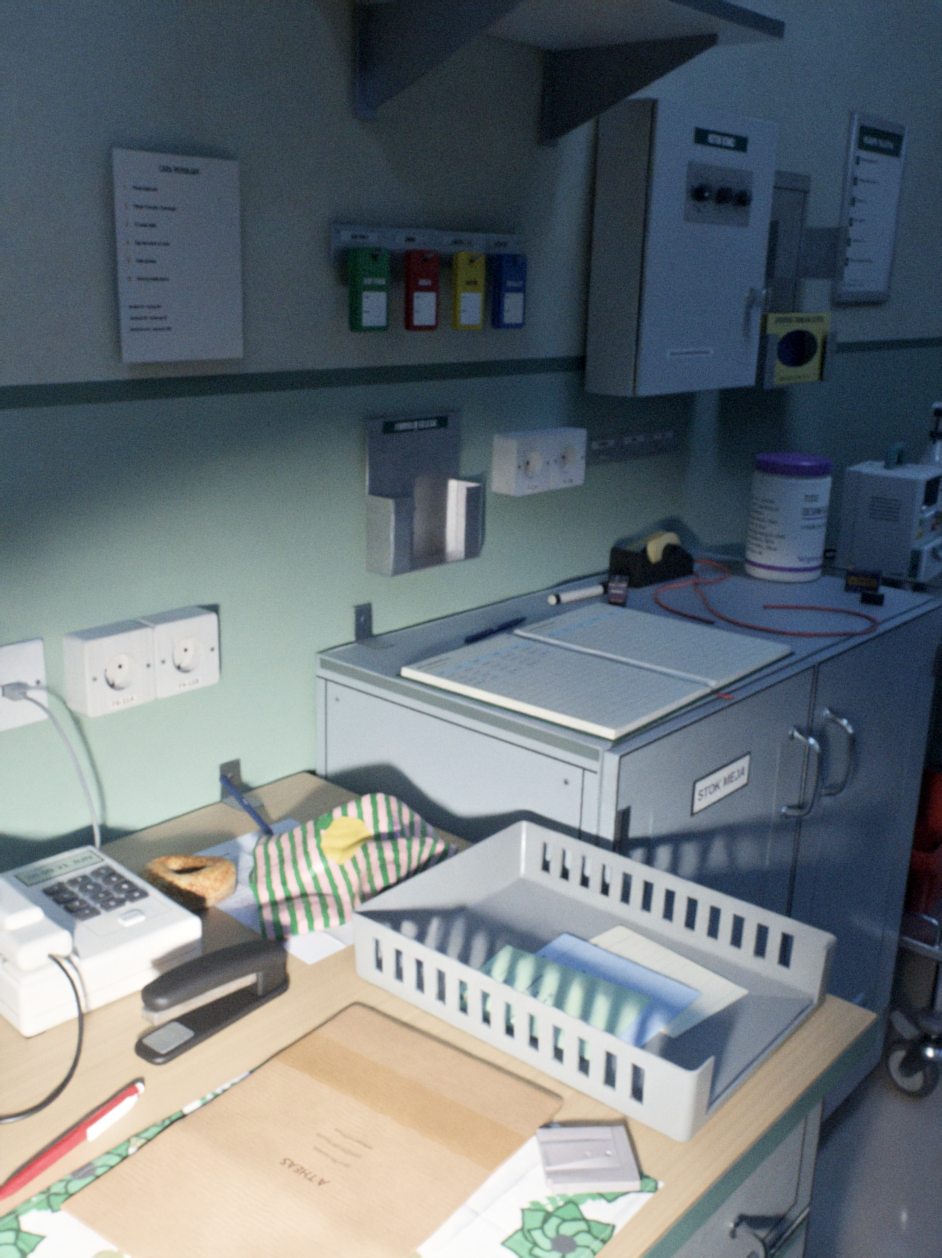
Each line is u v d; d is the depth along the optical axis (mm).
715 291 1851
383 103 1375
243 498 1388
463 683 1383
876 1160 1978
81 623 1263
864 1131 2045
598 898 1220
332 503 1493
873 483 2044
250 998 1045
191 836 1353
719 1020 1043
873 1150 2001
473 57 1518
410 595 1634
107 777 1327
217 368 1325
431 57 1315
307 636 1507
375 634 1598
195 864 1228
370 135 1420
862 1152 1995
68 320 1183
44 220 1144
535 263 1688
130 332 1221
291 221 1360
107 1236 790
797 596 1853
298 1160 862
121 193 1183
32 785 1258
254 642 1445
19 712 1220
